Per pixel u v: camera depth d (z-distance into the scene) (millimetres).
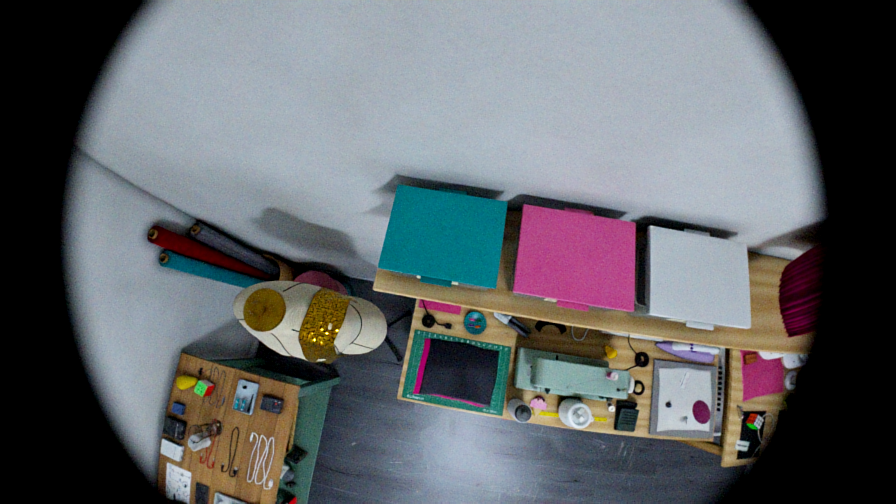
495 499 1931
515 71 392
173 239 1313
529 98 431
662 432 1364
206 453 1350
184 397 1429
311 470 1844
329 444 2039
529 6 308
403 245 642
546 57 363
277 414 1414
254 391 1440
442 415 2092
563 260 629
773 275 715
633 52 331
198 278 1595
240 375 1464
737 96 344
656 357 1476
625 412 1363
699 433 1353
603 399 1352
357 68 432
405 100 479
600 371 1198
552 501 1918
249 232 1570
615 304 603
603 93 396
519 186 665
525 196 701
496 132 513
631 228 647
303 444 1890
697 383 1422
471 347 1503
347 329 902
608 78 372
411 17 344
